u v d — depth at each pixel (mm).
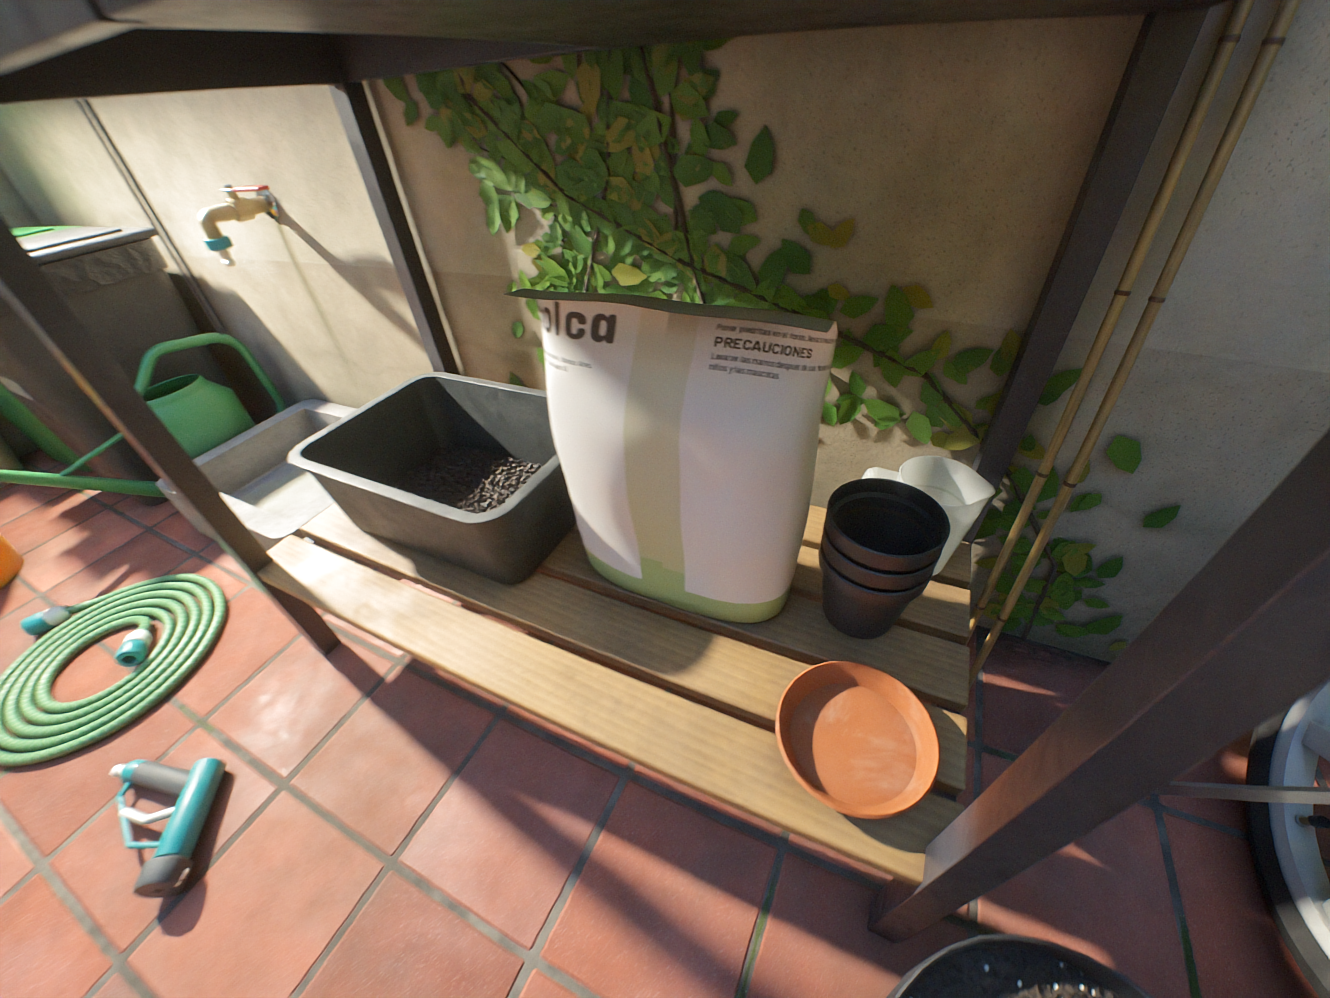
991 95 388
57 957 472
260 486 1040
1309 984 418
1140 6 285
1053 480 558
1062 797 218
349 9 206
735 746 440
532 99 533
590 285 654
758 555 453
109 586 884
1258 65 305
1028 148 399
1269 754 502
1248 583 136
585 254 628
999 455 536
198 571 906
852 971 454
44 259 803
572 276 656
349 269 831
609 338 414
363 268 816
